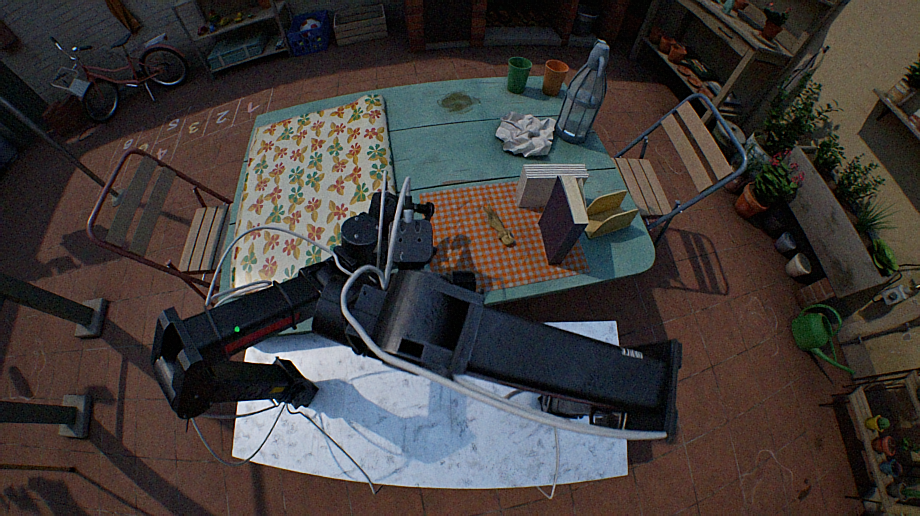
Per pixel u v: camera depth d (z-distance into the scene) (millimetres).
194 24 2046
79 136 2101
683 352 1328
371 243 448
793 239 1520
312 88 2134
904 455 829
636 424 253
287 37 2387
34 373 1095
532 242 731
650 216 1138
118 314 1322
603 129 1973
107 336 1259
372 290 273
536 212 767
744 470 1048
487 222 751
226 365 382
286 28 2391
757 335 1352
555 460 589
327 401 635
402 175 809
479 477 575
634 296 1456
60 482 866
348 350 687
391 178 786
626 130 1986
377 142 832
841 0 890
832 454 1014
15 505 751
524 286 685
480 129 890
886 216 946
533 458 592
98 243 654
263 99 2101
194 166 1807
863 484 886
